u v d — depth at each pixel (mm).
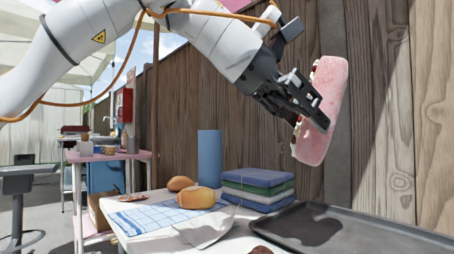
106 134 3788
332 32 722
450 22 501
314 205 615
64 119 5562
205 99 1343
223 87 1206
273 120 943
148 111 2098
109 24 254
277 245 427
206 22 281
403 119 569
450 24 501
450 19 501
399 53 577
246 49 286
